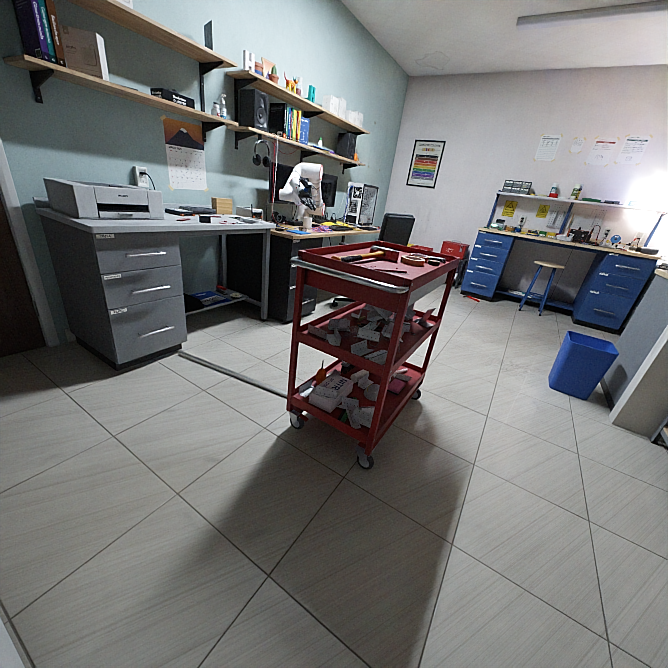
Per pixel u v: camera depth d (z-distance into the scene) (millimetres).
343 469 1331
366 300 1096
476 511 1229
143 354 1783
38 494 1067
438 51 3600
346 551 1028
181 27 1912
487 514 1223
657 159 3414
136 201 1637
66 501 1058
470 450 1537
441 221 4777
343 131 3581
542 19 2703
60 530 975
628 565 1109
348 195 3478
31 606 804
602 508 1321
